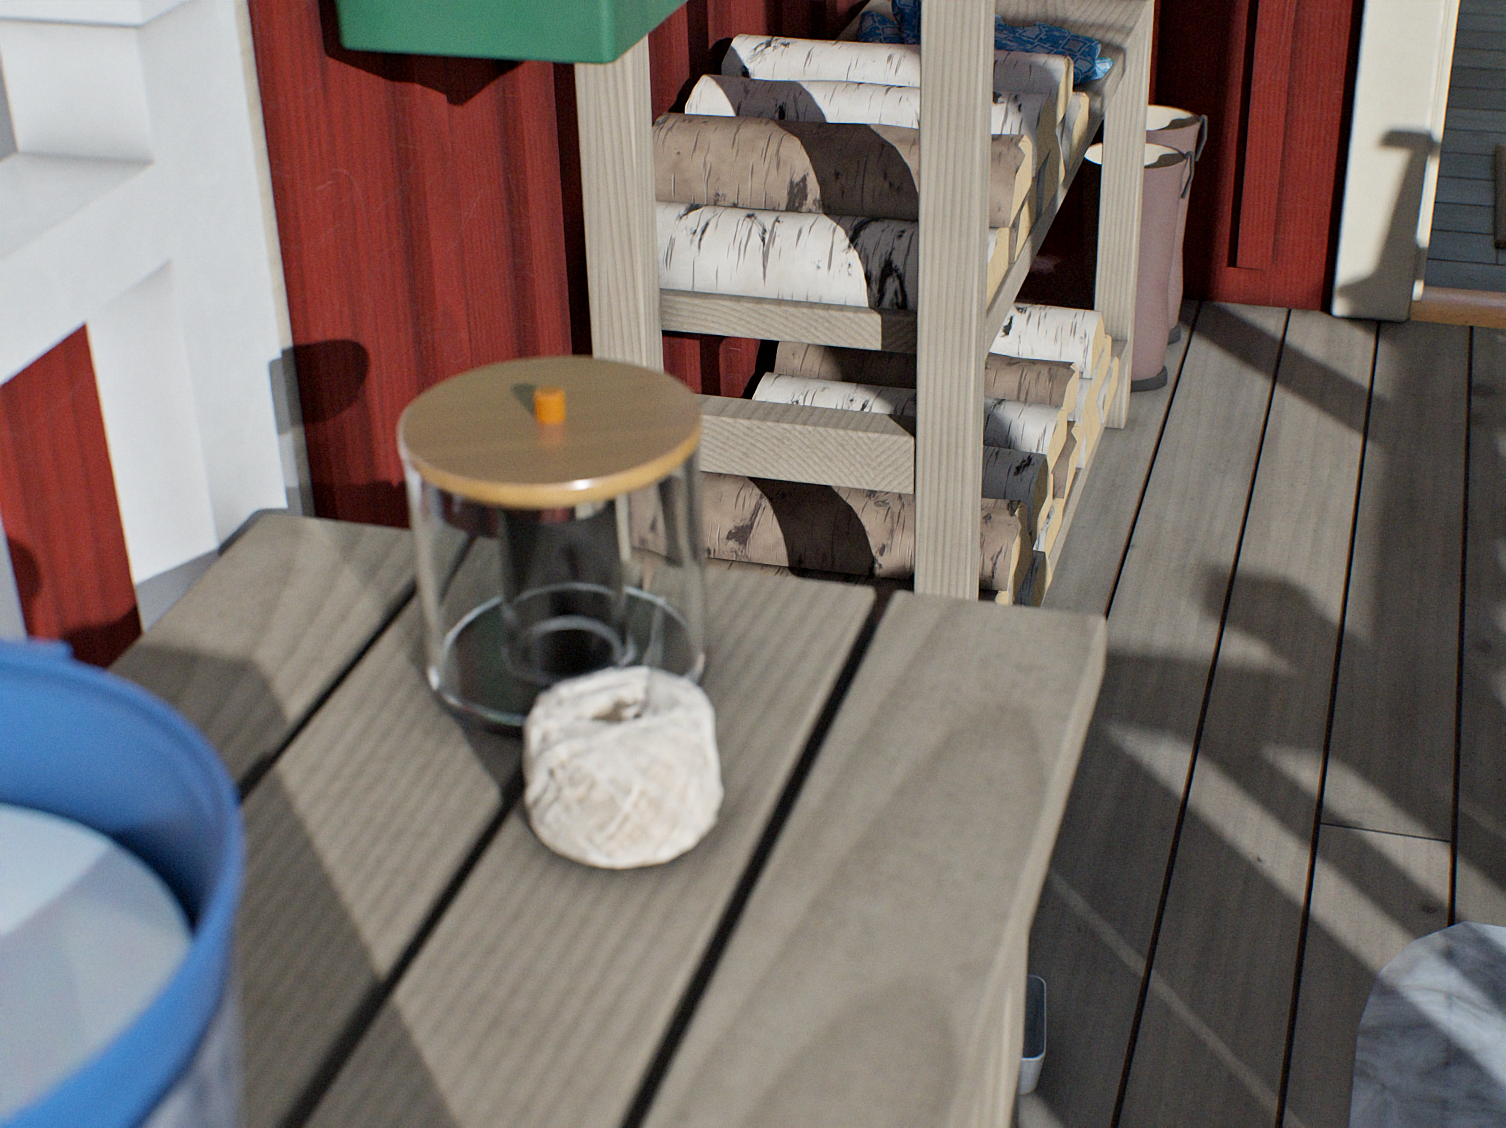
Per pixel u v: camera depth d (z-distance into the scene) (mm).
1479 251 3219
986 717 918
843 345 1738
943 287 1642
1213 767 2103
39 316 913
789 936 797
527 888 825
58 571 996
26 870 590
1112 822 2031
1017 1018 1061
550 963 787
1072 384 2274
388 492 1491
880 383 2259
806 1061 740
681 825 828
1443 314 3009
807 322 1737
